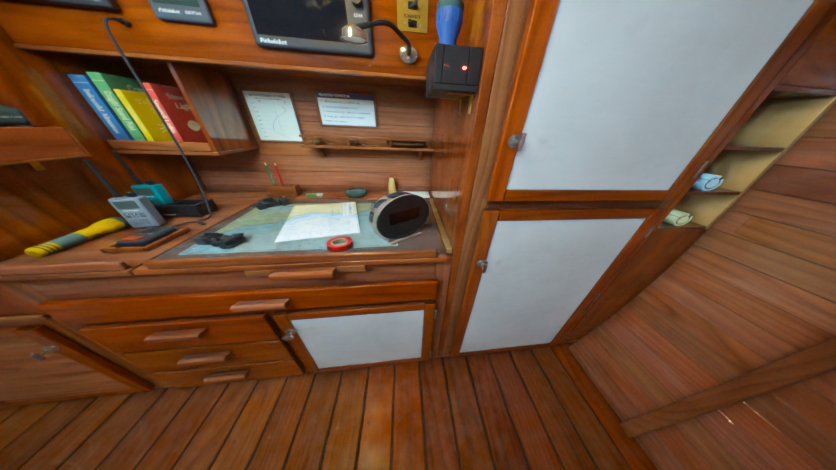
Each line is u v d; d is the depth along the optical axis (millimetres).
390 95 857
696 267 704
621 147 452
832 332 482
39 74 530
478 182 474
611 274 719
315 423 777
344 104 850
